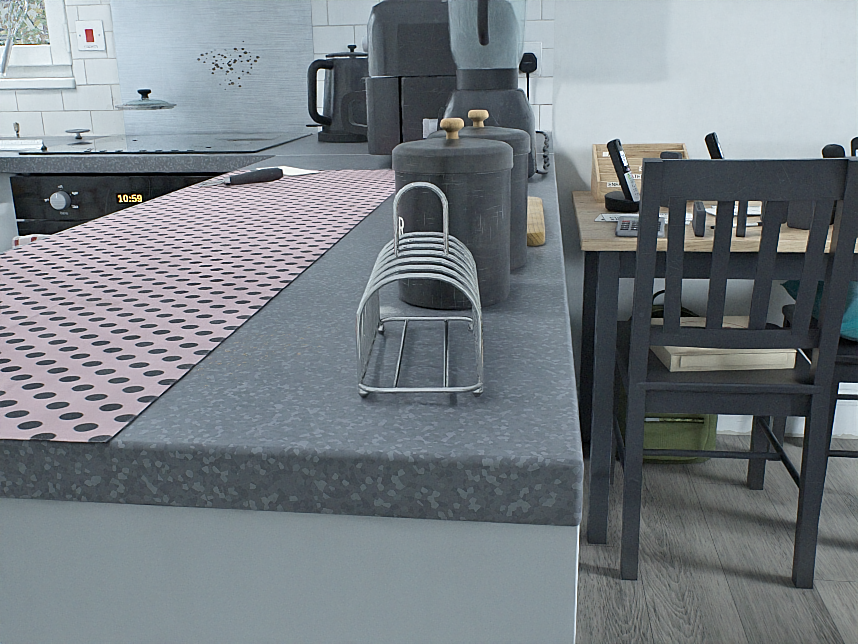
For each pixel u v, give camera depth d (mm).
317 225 1061
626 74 2365
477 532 468
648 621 1746
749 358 1832
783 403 1778
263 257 889
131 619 516
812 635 1694
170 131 2567
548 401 501
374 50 1590
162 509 490
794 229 1835
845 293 1668
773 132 2359
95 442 456
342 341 618
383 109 1599
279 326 656
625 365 1888
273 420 482
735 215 2002
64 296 751
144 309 705
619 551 1997
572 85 2392
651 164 1611
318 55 2450
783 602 1799
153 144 2194
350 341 617
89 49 2523
